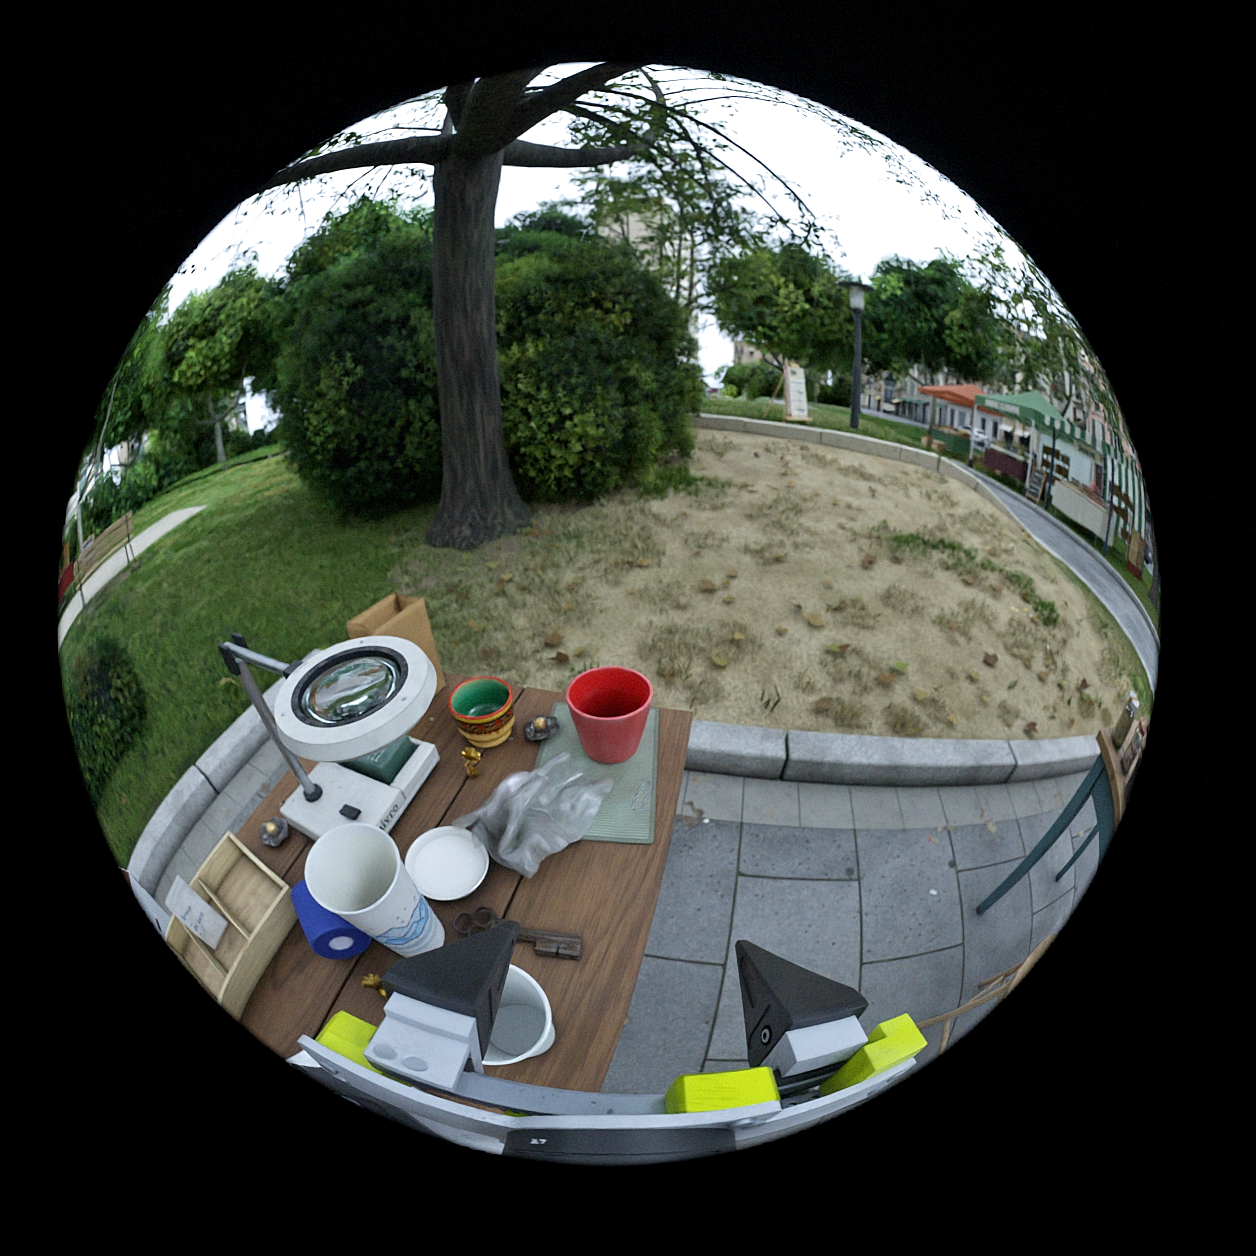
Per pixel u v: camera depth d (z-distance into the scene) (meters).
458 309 2.164
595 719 0.508
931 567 2.283
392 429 2.920
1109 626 1.706
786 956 0.863
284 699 0.271
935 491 3.286
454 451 2.695
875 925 0.877
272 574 2.808
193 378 10.395
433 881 0.402
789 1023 0.070
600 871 0.429
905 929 0.829
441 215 1.772
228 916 0.254
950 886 0.900
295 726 0.247
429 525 3.242
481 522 2.869
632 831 0.472
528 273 2.819
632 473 3.798
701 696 1.674
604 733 0.521
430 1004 0.072
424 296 3.004
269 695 1.653
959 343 14.673
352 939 0.297
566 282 2.915
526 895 0.400
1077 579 2.522
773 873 1.109
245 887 0.328
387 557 2.796
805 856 1.144
